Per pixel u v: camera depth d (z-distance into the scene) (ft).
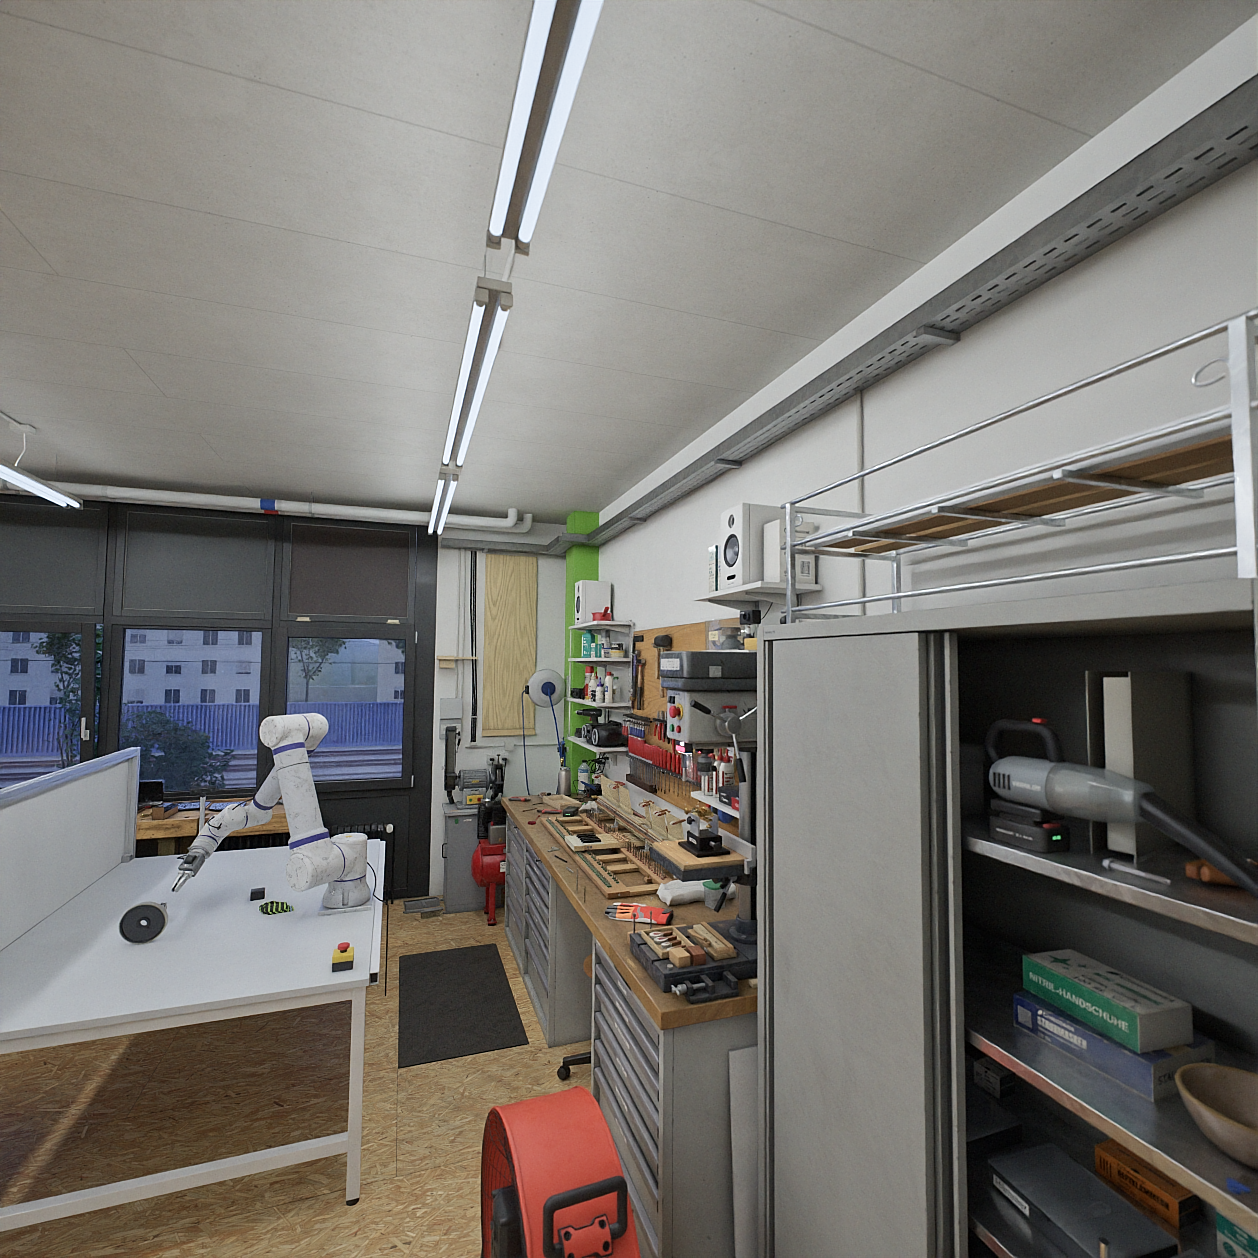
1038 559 5.199
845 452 7.527
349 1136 7.276
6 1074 9.493
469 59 4.279
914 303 6.555
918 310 5.919
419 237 6.075
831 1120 4.965
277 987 7.162
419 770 16.952
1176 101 4.341
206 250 6.294
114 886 10.312
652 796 12.956
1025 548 5.310
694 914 8.089
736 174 5.261
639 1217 6.381
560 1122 5.114
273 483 14.516
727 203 5.592
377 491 15.119
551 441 11.617
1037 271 5.057
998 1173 4.173
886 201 5.552
